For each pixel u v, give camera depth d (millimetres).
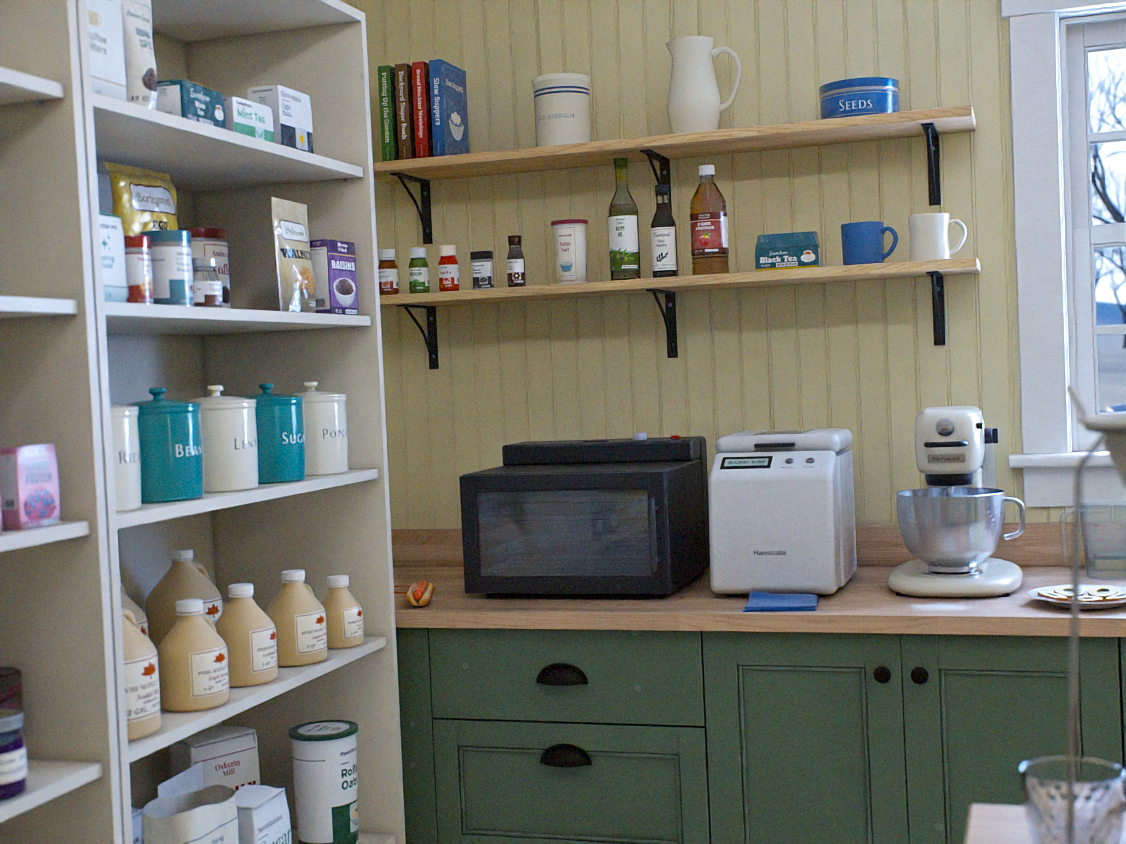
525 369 3451
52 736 1964
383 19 3521
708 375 3315
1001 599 2695
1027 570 3038
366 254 2767
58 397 1938
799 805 2675
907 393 3184
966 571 2767
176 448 2180
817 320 3235
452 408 3509
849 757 2643
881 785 2620
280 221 2534
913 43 3148
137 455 2070
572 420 3418
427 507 3540
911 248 3009
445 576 3336
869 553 3202
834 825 2657
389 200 3534
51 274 1933
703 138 3071
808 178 3228
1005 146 3101
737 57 3133
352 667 2814
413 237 3520
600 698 2773
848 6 3186
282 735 2867
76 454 1934
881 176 3183
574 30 3375
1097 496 3061
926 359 3168
